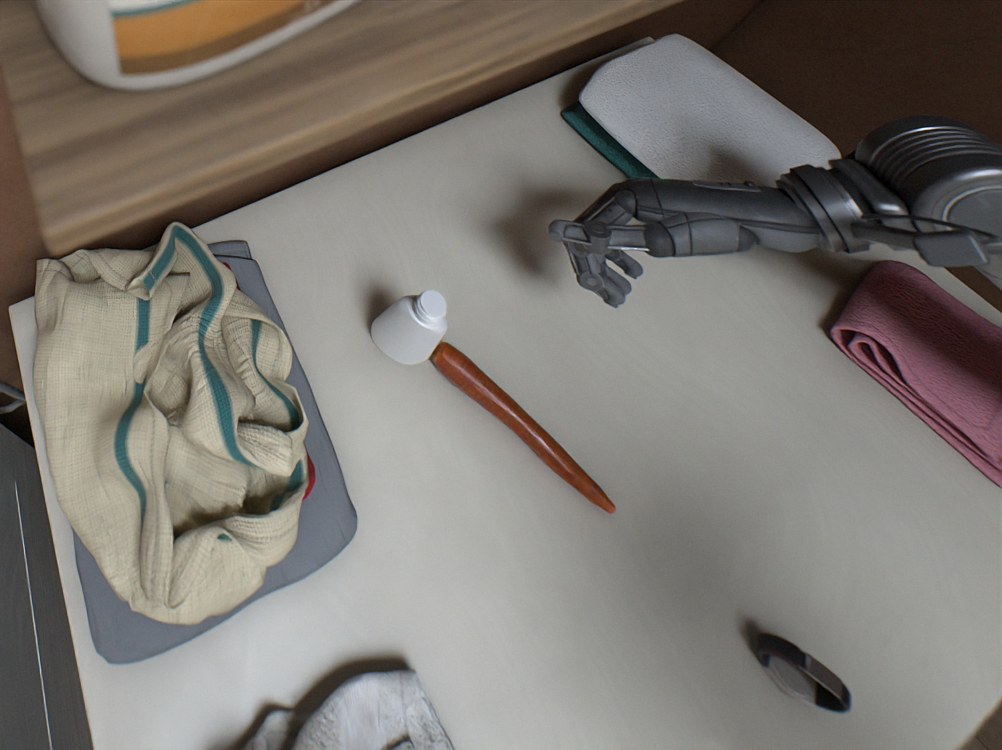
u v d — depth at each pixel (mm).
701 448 543
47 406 500
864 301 601
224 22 209
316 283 641
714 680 445
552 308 625
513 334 607
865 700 439
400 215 695
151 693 440
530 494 520
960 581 483
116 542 443
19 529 682
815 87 1021
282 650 455
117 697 439
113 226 207
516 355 594
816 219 439
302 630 462
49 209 197
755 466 534
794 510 513
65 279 564
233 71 237
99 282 567
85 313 531
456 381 563
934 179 400
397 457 537
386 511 511
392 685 424
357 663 451
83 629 462
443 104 775
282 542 430
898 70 916
